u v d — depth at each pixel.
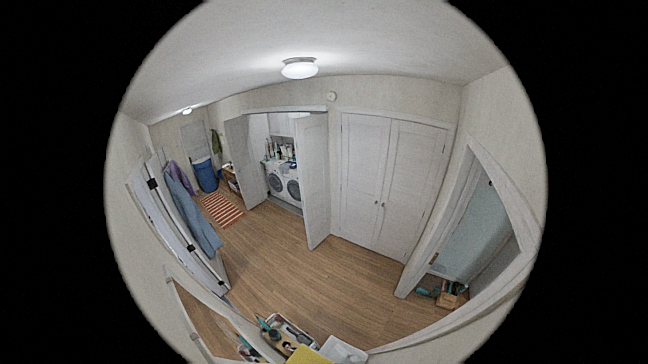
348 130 1.815
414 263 1.445
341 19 0.267
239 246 2.610
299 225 3.089
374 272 2.174
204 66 0.444
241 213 3.386
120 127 0.358
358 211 2.313
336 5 0.199
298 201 3.358
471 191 0.831
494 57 0.213
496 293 0.165
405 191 1.758
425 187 1.579
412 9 0.169
